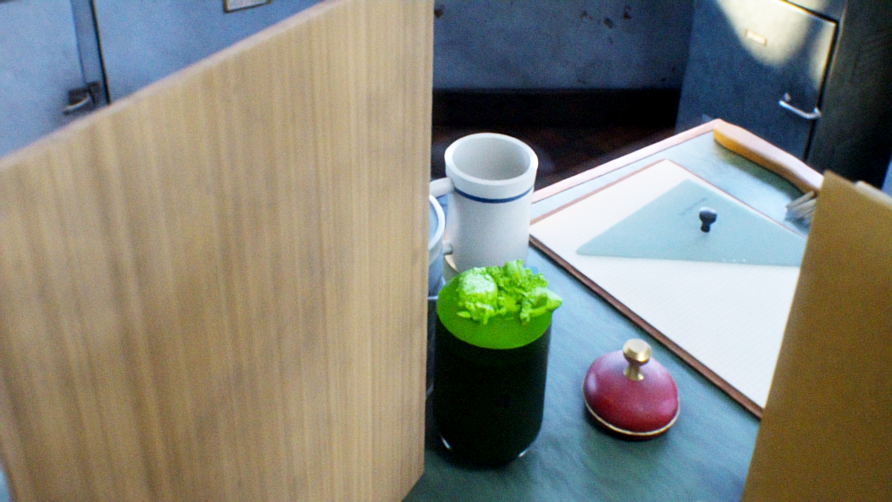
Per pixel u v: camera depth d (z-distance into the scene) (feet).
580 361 2.296
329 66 1.269
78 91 6.226
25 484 0.986
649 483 1.988
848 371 1.162
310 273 1.367
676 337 2.365
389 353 1.675
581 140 9.570
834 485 1.227
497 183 2.384
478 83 9.571
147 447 1.147
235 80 1.107
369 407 1.662
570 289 2.536
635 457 2.047
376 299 1.574
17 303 0.913
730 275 2.598
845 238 1.117
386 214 1.524
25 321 0.928
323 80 1.265
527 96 9.607
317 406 1.494
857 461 1.185
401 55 1.431
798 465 1.273
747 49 7.557
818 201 1.137
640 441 2.086
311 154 1.287
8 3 5.740
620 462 2.032
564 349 2.330
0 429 0.937
